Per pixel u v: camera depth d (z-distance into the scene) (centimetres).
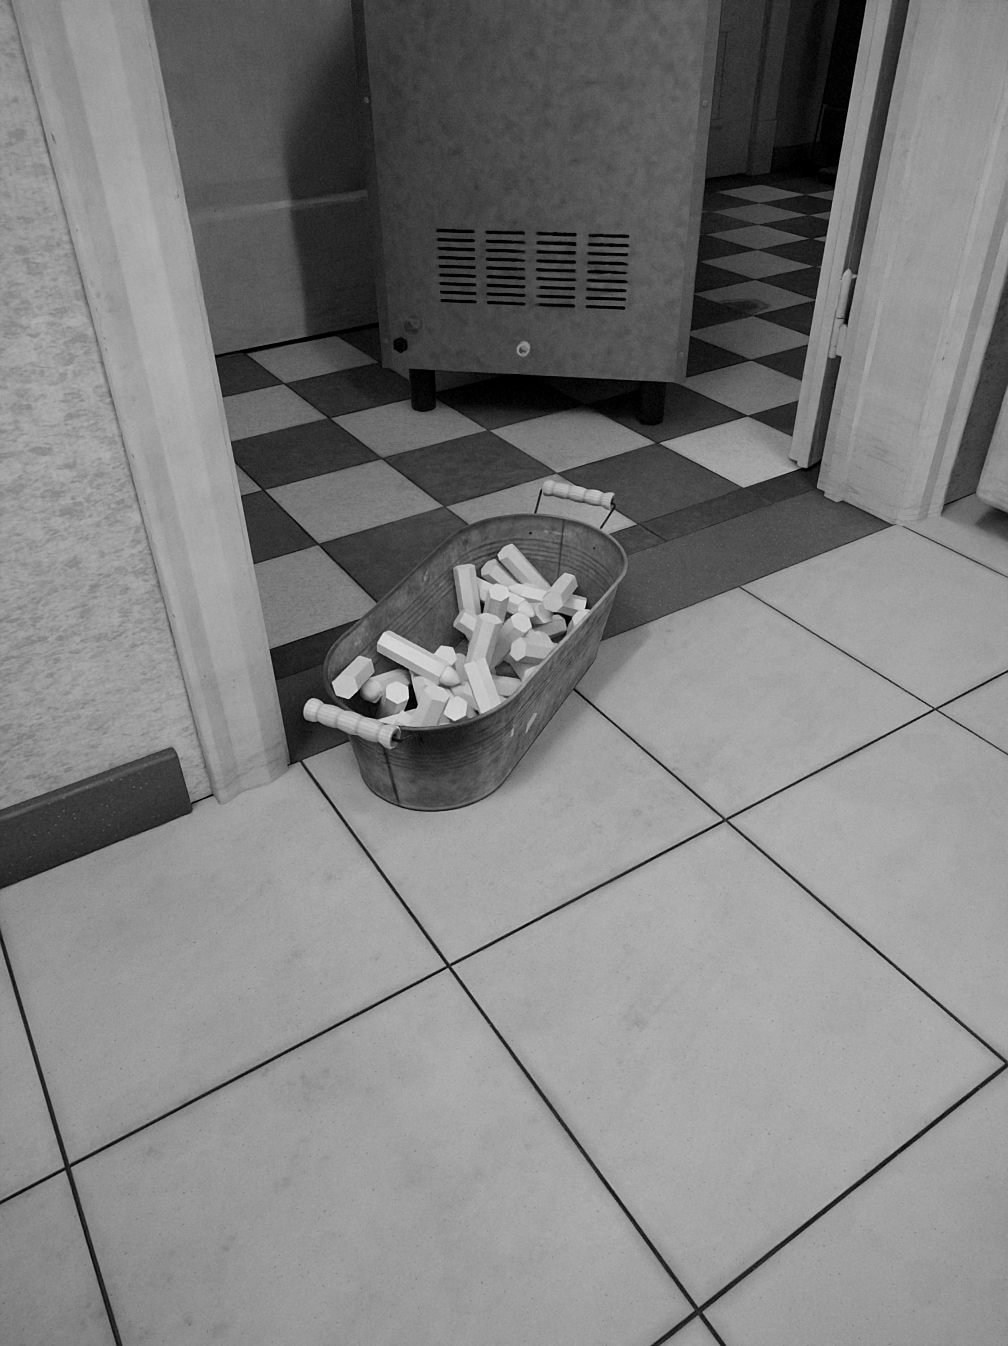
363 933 83.4
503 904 85.6
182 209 69.5
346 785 97.9
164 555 79.8
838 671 111.8
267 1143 68.9
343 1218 64.8
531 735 101.0
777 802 95.2
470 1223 64.5
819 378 143.8
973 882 86.9
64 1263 62.8
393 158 146.9
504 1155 68.0
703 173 140.8
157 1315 60.4
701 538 136.7
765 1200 65.4
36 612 78.3
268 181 186.1
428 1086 72.2
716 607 122.7
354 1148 68.6
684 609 122.5
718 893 86.3
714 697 108.3
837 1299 60.6
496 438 164.6
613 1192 66.2
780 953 81.2
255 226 188.3
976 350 126.6
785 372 187.5
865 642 116.3
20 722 82.3
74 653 81.8
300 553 134.8
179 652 86.0
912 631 118.0
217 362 195.7
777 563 131.1
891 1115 70.0
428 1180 66.7
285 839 92.1
